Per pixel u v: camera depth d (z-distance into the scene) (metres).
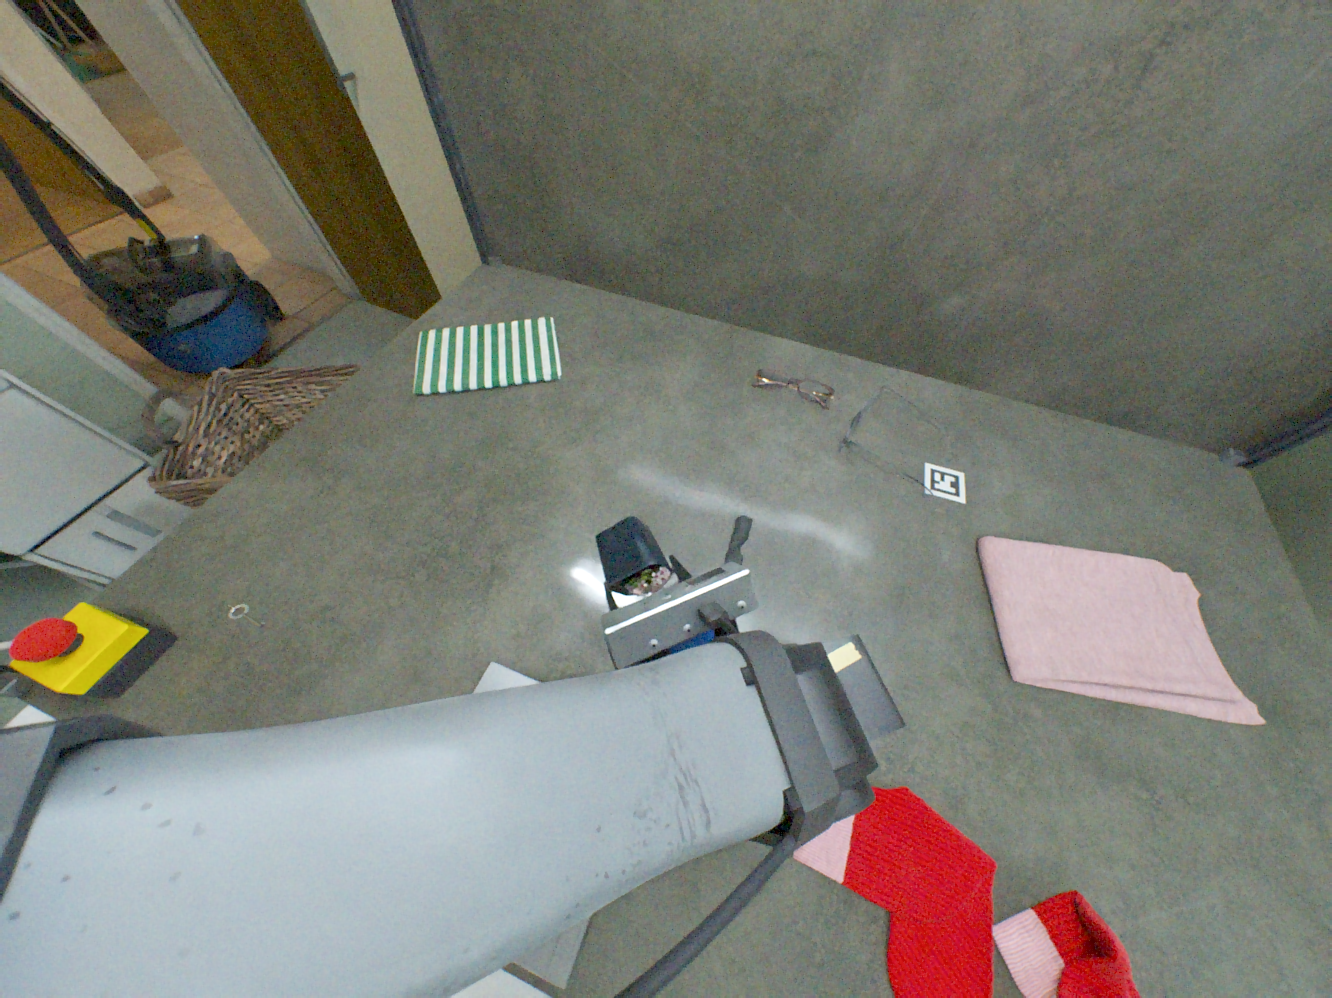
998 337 0.652
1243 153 0.431
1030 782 0.426
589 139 0.634
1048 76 0.436
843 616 0.509
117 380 1.357
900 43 0.453
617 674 0.126
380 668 0.457
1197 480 0.645
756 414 0.680
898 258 0.615
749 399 0.697
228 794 0.067
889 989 0.345
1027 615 0.508
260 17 1.131
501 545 0.540
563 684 0.114
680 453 0.631
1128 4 0.387
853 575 0.538
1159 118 0.432
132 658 0.431
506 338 0.736
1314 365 0.545
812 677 0.164
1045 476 0.636
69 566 1.102
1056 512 0.603
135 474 1.242
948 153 0.508
